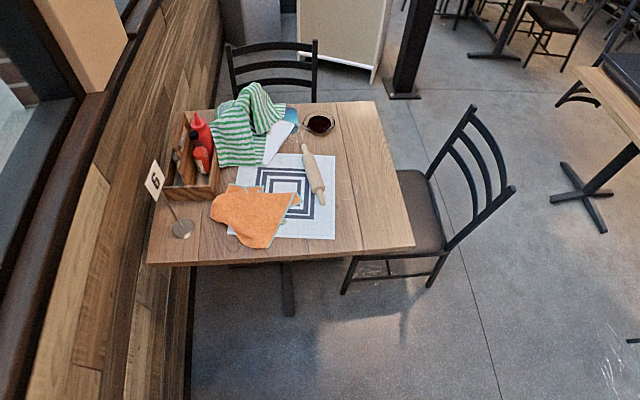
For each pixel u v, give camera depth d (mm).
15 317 482
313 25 2268
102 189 820
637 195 1990
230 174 1063
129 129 989
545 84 2649
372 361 1439
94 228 770
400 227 968
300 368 1419
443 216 1869
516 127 2309
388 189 1042
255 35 2587
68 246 657
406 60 2202
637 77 1385
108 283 805
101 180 817
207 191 970
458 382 1379
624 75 1407
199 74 1911
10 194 588
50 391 540
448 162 2094
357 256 1249
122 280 888
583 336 1474
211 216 959
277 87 2463
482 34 3065
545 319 1531
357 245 934
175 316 1280
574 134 2304
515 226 1838
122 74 903
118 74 883
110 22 870
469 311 1565
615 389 1327
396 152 2128
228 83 2487
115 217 875
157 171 766
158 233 940
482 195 1956
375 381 1390
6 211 566
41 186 628
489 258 1725
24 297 502
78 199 678
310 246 930
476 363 1424
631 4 1312
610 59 1468
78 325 657
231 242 931
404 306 1582
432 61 2727
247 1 2315
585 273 1669
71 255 665
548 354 1433
